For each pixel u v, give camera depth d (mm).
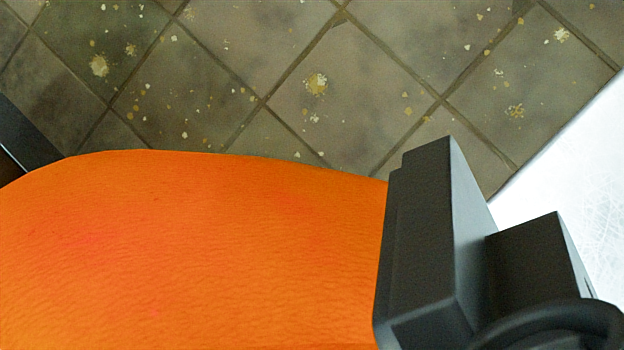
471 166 1492
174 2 1633
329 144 1577
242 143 1639
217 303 109
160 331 107
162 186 125
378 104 1530
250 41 1593
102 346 106
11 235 116
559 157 462
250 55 1599
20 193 126
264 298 110
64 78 1754
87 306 108
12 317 109
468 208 95
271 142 1617
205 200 122
